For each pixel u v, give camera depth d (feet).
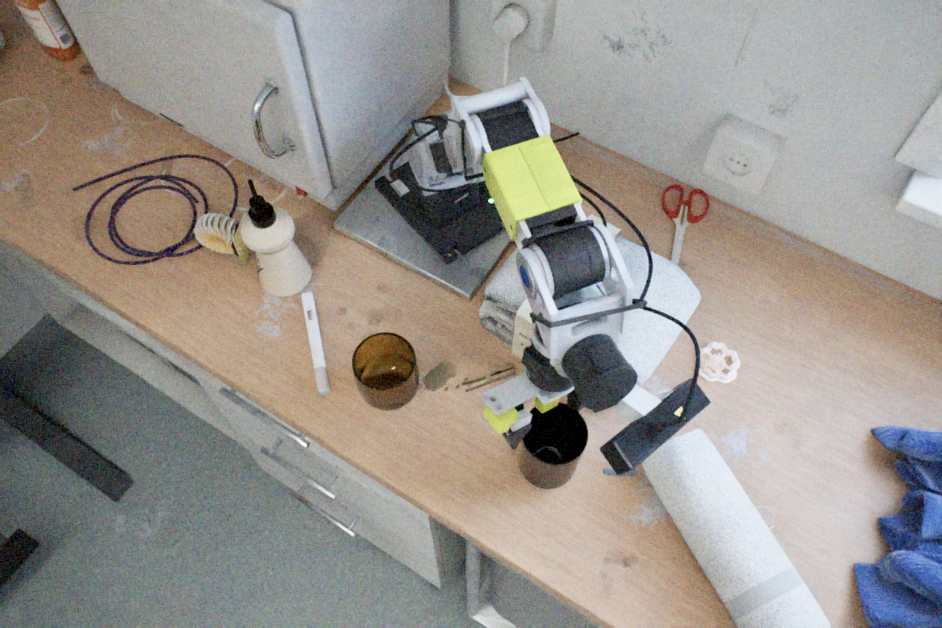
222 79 3.152
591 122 3.862
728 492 2.774
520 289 3.132
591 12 3.351
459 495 3.034
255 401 3.307
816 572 2.889
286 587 5.705
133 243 3.635
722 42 3.105
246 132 3.395
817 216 3.513
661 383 3.275
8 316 6.148
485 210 3.626
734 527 2.703
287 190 3.793
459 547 5.161
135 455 6.212
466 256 3.532
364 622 5.584
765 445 3.138
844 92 2.974
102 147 3.932
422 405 3.225
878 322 3.423
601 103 3.726
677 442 2.863
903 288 3.512
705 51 3.181
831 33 2.825
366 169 3.722
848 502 3.021
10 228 3.678
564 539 2.949
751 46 3.046
